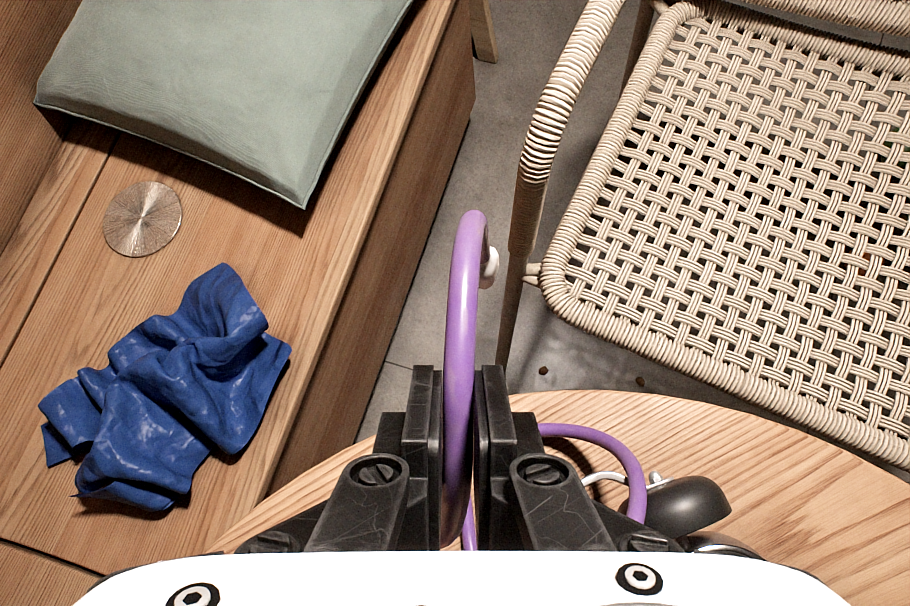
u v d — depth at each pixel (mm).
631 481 269
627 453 286
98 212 760
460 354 142
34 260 749
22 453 684
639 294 668
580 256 684
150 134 706
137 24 668
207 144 670
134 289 728
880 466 1011
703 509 255
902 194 683
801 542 313
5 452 686
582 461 332
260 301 712
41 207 769
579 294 672
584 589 71
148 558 643
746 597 70
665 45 741
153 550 645
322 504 108
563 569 75
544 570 74
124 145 784
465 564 76
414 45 791
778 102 724
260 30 653
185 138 679
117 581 74
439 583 72
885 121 706
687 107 727
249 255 729
